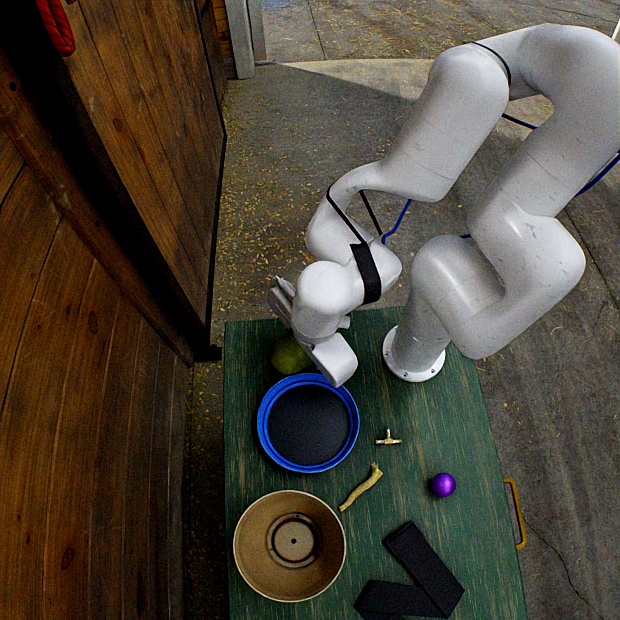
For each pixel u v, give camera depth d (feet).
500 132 6.569
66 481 1.754
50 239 1.897
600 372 3.973
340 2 11.059
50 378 1.789
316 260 5.029
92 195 2.281
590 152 0.974
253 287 4.840
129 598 2.044
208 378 4.206
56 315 1.913
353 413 2.142
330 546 1.699
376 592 1.607
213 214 5.105
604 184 5.797
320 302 1.461
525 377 4.028
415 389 2.240
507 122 6.773
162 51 3.094
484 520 1.799
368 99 7.201
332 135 6.523
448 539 1.764
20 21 1.192
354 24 9.729
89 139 1.859
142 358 3.050
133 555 2.266
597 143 0.937
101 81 1.995
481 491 1.888
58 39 1.252
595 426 3.632
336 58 8.348
